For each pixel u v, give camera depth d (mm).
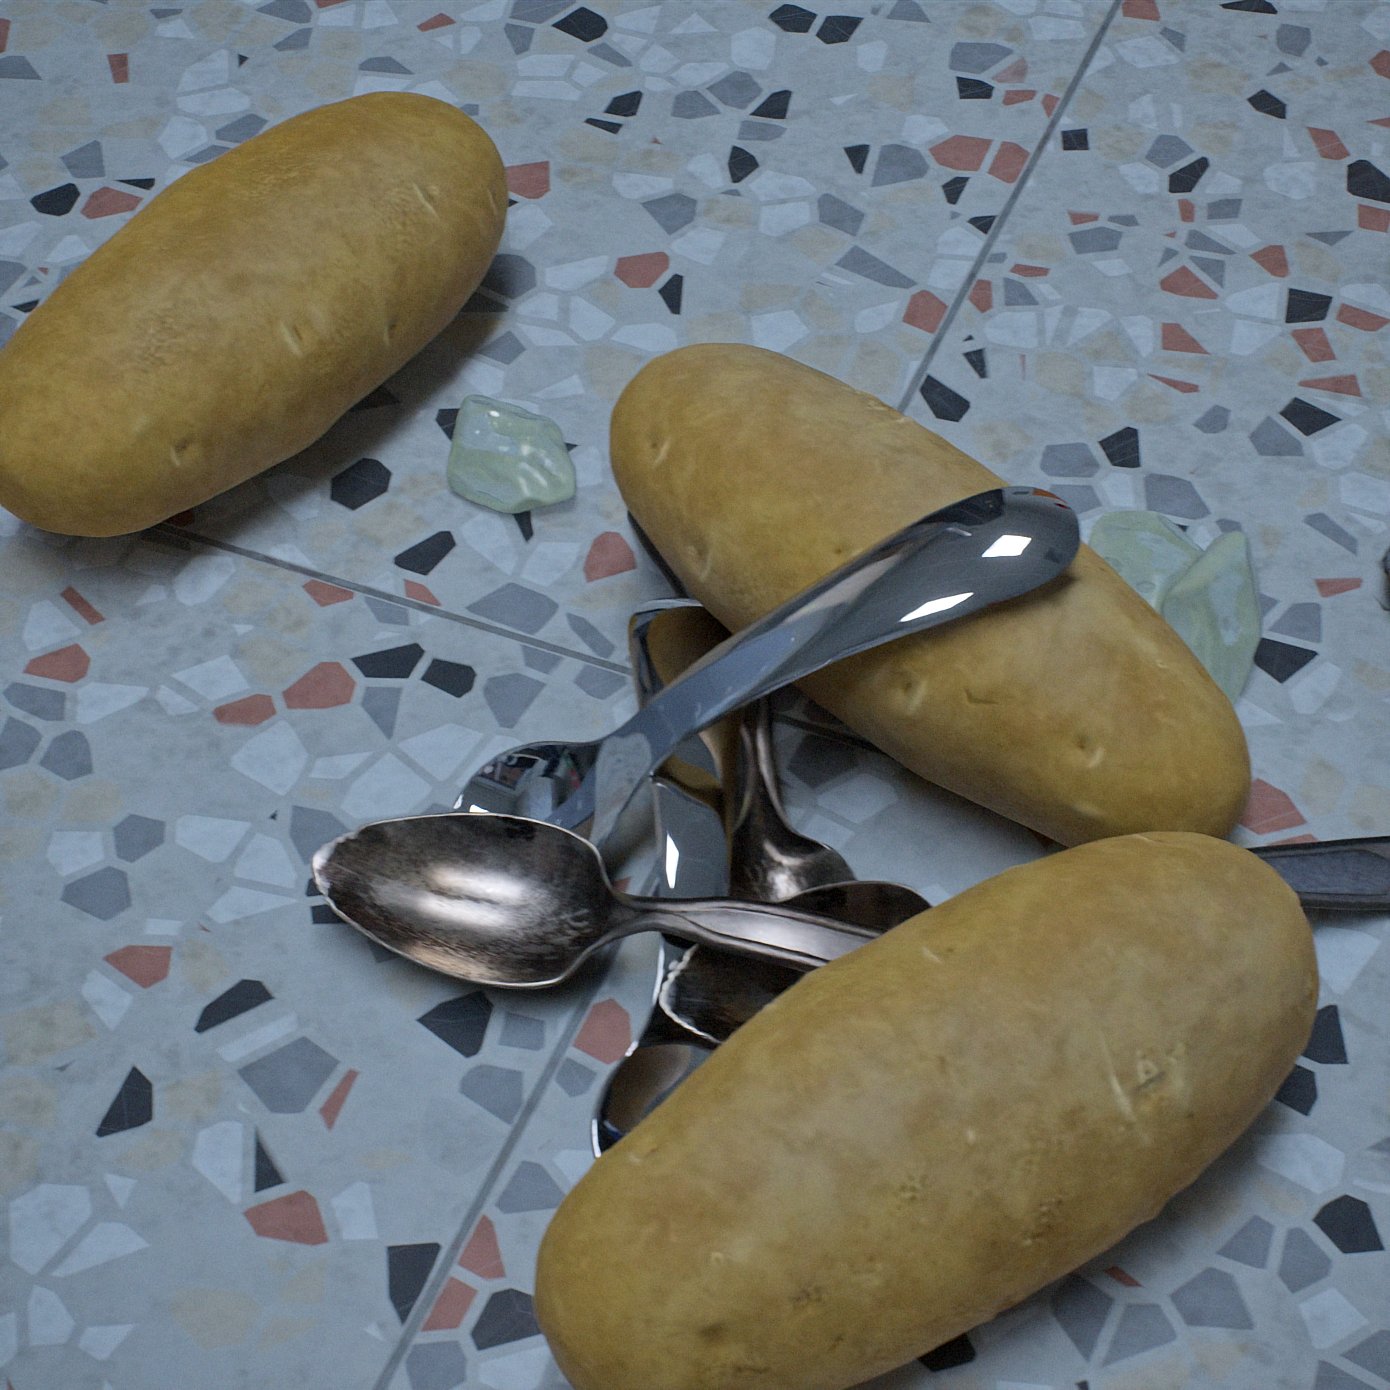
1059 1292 460
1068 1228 429
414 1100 483
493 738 539
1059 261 637
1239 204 651
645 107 674
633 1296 412
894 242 641
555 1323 420
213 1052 489
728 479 504
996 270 634
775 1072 422
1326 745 540
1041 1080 422
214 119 668
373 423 598
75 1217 467
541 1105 483
